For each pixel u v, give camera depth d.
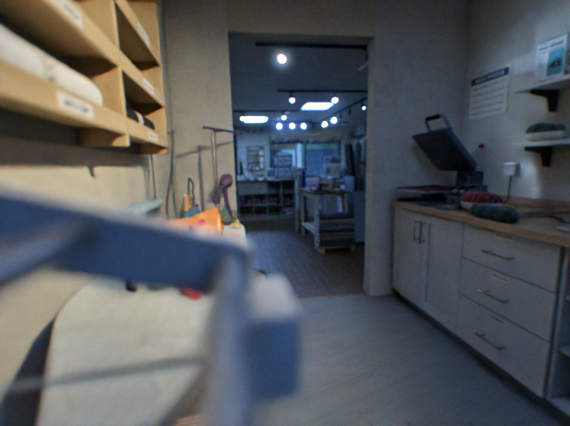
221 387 0.091
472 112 2.539
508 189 2.216
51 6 0.511
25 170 0.635
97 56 0.788
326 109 7.649
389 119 2.568
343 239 4.194
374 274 2.775
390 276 2.802
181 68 2.279
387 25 2.445
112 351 0.481
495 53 2.304
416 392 1.618
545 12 1.932
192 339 0.508
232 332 0.122
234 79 4.805
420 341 2.076
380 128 2.570
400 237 2.586
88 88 0.688
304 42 3.433
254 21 2.301
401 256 2.586
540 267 1.402
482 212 1.693
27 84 0.435
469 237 1.816
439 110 2.619
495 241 1.636
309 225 5.008
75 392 0.394
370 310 2.532
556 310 1.400
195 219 1.225
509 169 2.191
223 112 2.370
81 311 0.622
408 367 1.816
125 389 0.397
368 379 1.725
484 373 1.748
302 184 5.395
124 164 1.228
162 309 0.620
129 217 0.225
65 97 0.535
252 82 5.005
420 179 2.694
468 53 2.559
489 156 2.404
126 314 0.603
